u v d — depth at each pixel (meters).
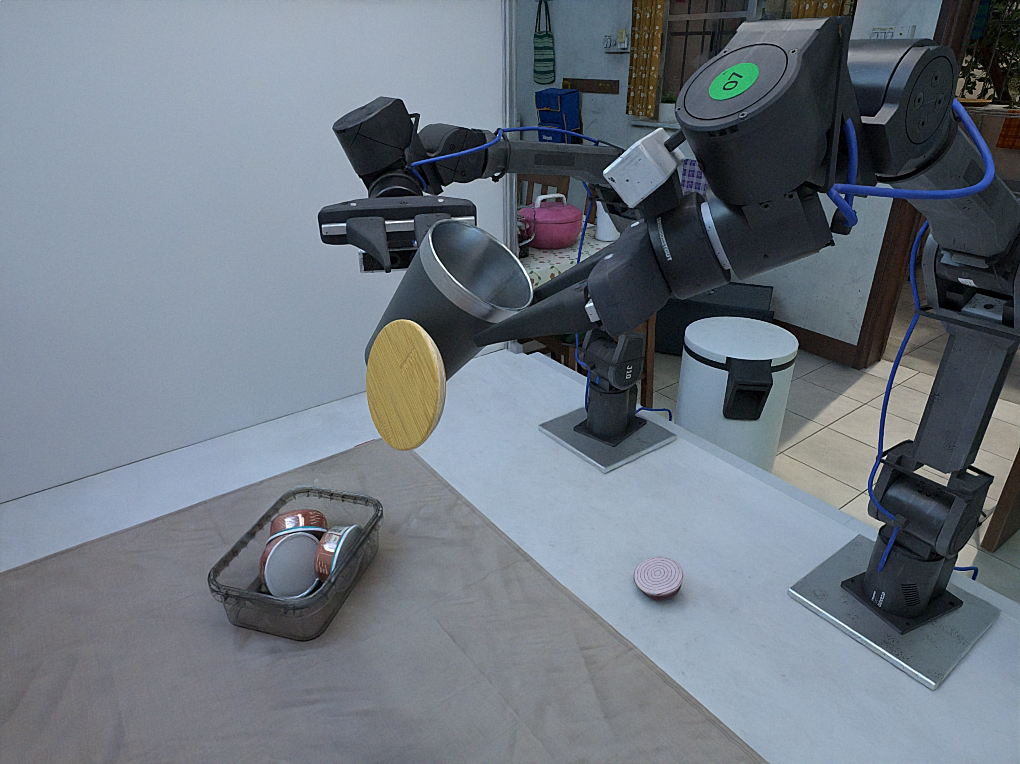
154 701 0.642
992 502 2.116
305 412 1.154
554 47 3.975
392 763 0.584
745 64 0.308
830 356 3.081
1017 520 1.915
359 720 0.622
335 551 0.730
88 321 0.912
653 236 0.373
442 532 0.863
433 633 0.714
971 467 0.660
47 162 0.823
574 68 3.890
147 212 0.908
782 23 0.310
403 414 0.425
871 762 0.583
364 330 1.178
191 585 0.781
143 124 0.869
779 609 0.742
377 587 0.776
